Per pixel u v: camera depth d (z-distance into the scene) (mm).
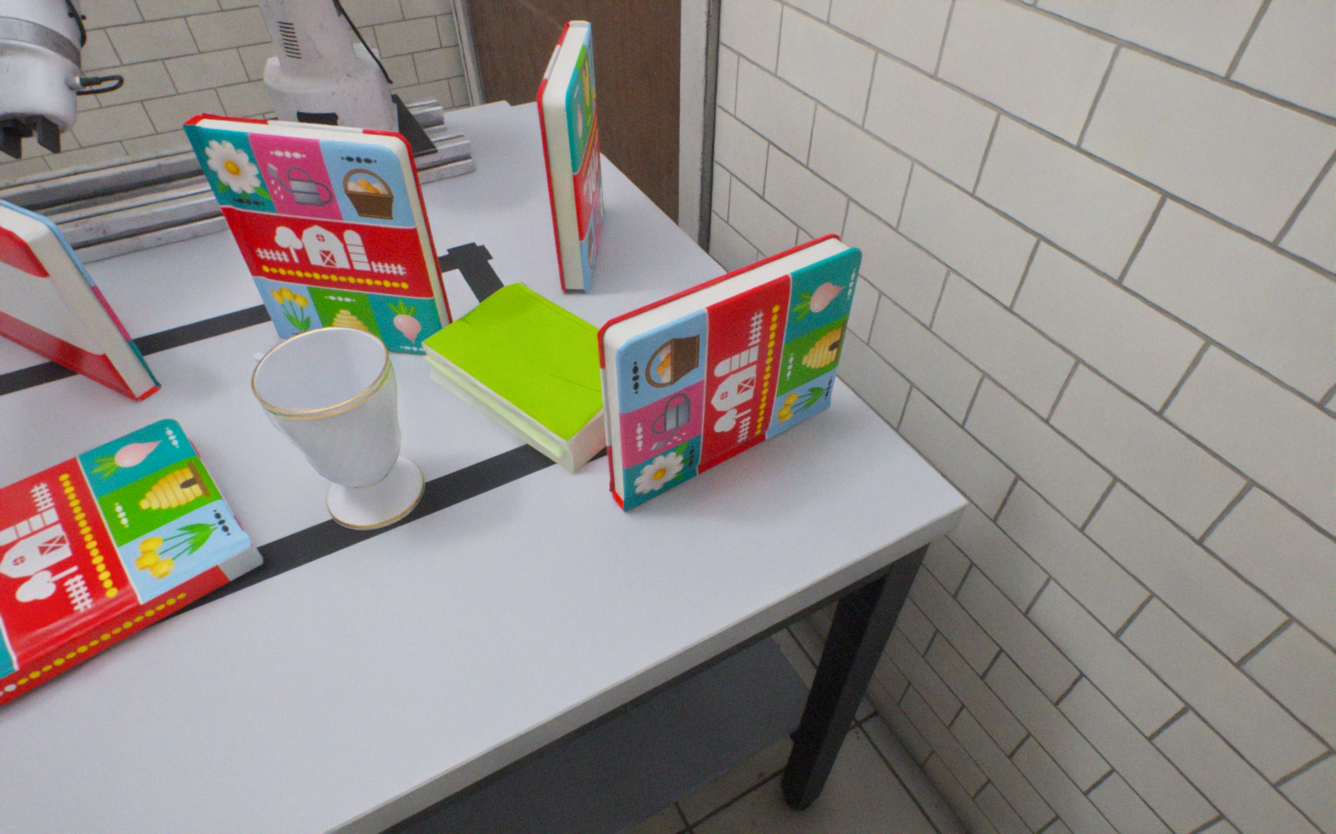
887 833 1067
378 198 576
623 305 750
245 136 556
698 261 805
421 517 565
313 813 421
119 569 496
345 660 485
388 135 565
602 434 604
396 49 1866
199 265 791
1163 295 545
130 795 427
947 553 881
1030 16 558
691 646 496
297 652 488
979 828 1040
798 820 1078
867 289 838
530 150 979
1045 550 740
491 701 467
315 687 472
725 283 500
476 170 940
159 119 1716
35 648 461
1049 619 770
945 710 1009
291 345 508
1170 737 685
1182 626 632
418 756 443
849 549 549
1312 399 484
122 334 617
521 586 524
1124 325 580
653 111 1146
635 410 494
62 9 668
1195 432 561
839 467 604
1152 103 505
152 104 1692
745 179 976
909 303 786
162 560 502
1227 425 538
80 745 446
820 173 838
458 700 467
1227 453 545
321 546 546
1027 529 751
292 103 817
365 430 490
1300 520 517
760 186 951
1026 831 942
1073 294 610
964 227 685
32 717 457
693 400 523
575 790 884
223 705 464
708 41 924
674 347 476
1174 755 689
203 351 695
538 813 867
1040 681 817
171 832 414
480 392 629
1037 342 659
